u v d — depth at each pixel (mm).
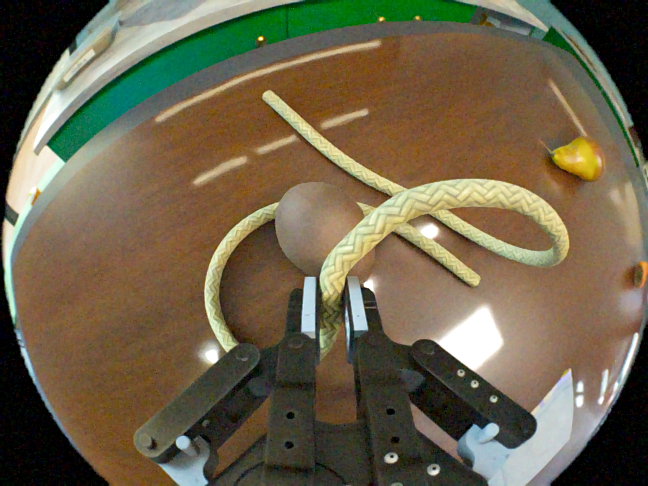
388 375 80
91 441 134
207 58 319
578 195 263
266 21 305
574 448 165
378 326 106
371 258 174
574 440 173
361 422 67
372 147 240
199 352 187
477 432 63
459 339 206
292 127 238
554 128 288
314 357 94
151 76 285
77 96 191
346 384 192
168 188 214
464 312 212
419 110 257
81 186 206
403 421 61
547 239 238
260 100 243
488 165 250
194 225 209
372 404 66
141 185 213
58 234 191
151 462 151
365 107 250
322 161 232
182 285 198
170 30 218
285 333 102
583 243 245
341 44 273
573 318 220
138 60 228
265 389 89
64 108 184
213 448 65
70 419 133
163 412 61
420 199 100
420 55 283
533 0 629
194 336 189
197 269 202
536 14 764
